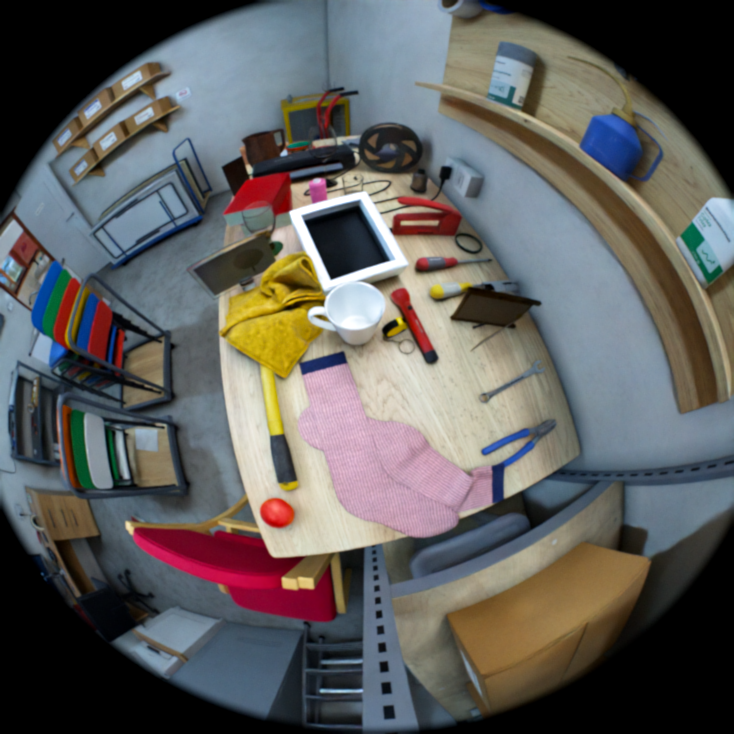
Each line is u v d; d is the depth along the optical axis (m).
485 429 0.418
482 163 0.430
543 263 0.415
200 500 1.079
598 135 0.089
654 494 0.172
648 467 0.208
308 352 0.460
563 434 0.411
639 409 0.247
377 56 0.376
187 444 1.189
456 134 0.439
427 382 0.446
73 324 0.492
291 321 0.426
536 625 0.097
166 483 0.987
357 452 0.395
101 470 0.502
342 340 0.469
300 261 0.397
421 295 0.506
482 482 0.380
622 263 0.219
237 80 0.699
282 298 0.445
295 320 0.432
